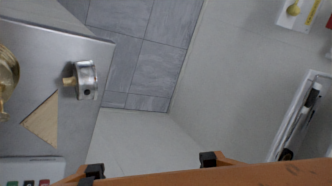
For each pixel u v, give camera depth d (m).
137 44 1.581
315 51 1.099
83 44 0.522
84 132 0.590
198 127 1.593
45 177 0.559
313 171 0.143
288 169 0.147
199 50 1.655
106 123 1.482
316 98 1.028
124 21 1.501
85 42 0.522
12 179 0.532
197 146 1.558
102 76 0.561
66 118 0.562
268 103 1.240
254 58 1.326
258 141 1.262
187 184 0.139
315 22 1.111
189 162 1.372
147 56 1.636
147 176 0.151
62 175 0.574
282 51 1.212
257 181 0.137
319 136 1.054
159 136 1.528
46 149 0.569
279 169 0.147
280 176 0.140
